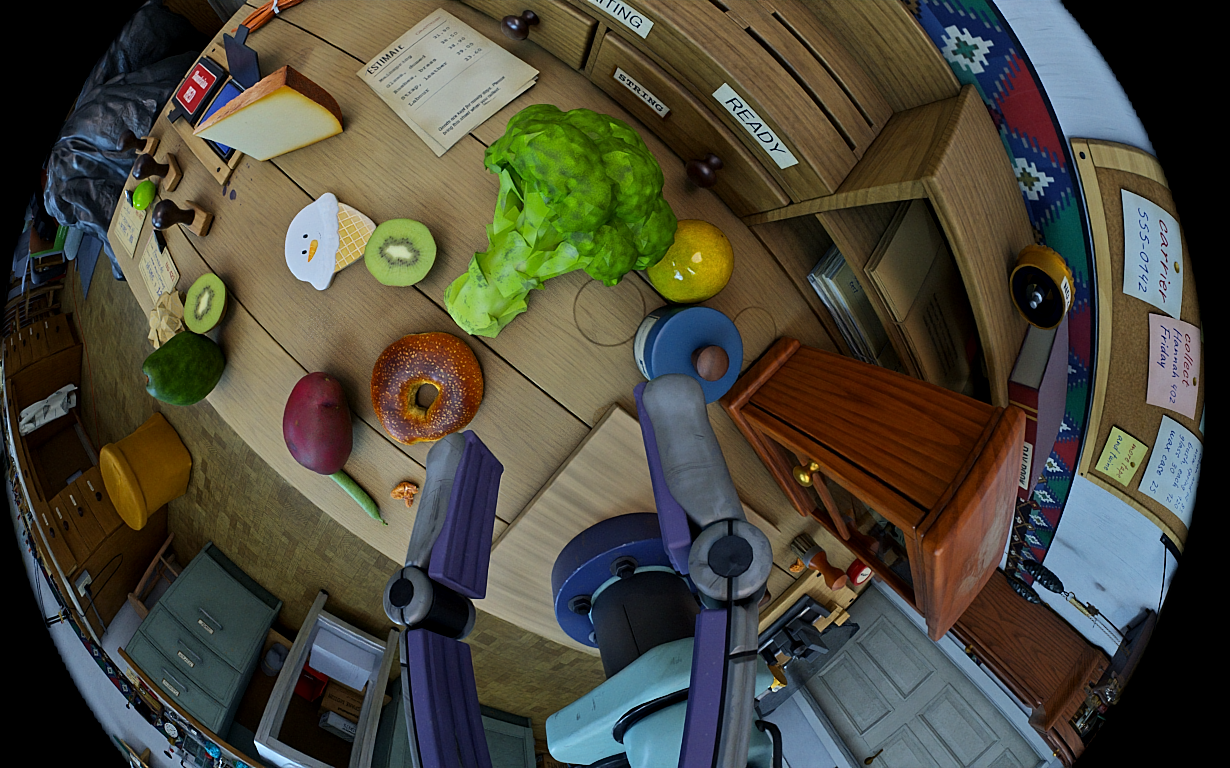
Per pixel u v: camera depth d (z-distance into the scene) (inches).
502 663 54.86
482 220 11.00
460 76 9.22
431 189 10.37
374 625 48.38
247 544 40.38
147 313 8.03
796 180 8.23
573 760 8.19
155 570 30.19
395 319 11.30
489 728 52.67
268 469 38.60
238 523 39.23
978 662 32.03
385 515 13.02
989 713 21.81
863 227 8.93
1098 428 5.28
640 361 12.35
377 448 12.30
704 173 9.55
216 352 9.08
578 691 60.83
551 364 12.69
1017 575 18.87
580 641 13.45
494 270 9.15
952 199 4.49
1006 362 6.15
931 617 6.11
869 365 9.42
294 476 11.85
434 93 9.24
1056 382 5.68
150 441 26.47
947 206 4.55
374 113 9.02
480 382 11.69
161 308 7.12
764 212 10.83
